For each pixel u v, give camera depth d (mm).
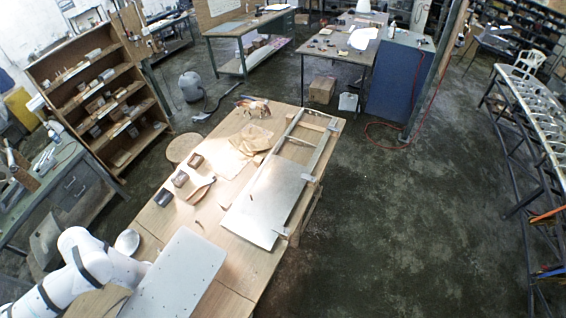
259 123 1387
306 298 1389
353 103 2606
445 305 1213
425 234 1599
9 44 2390
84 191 1522
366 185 1968
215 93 3199
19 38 2531
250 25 2848
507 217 1499
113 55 1846
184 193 1070
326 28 2668
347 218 1771
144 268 748
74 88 1592
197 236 749
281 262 1574
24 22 2484
